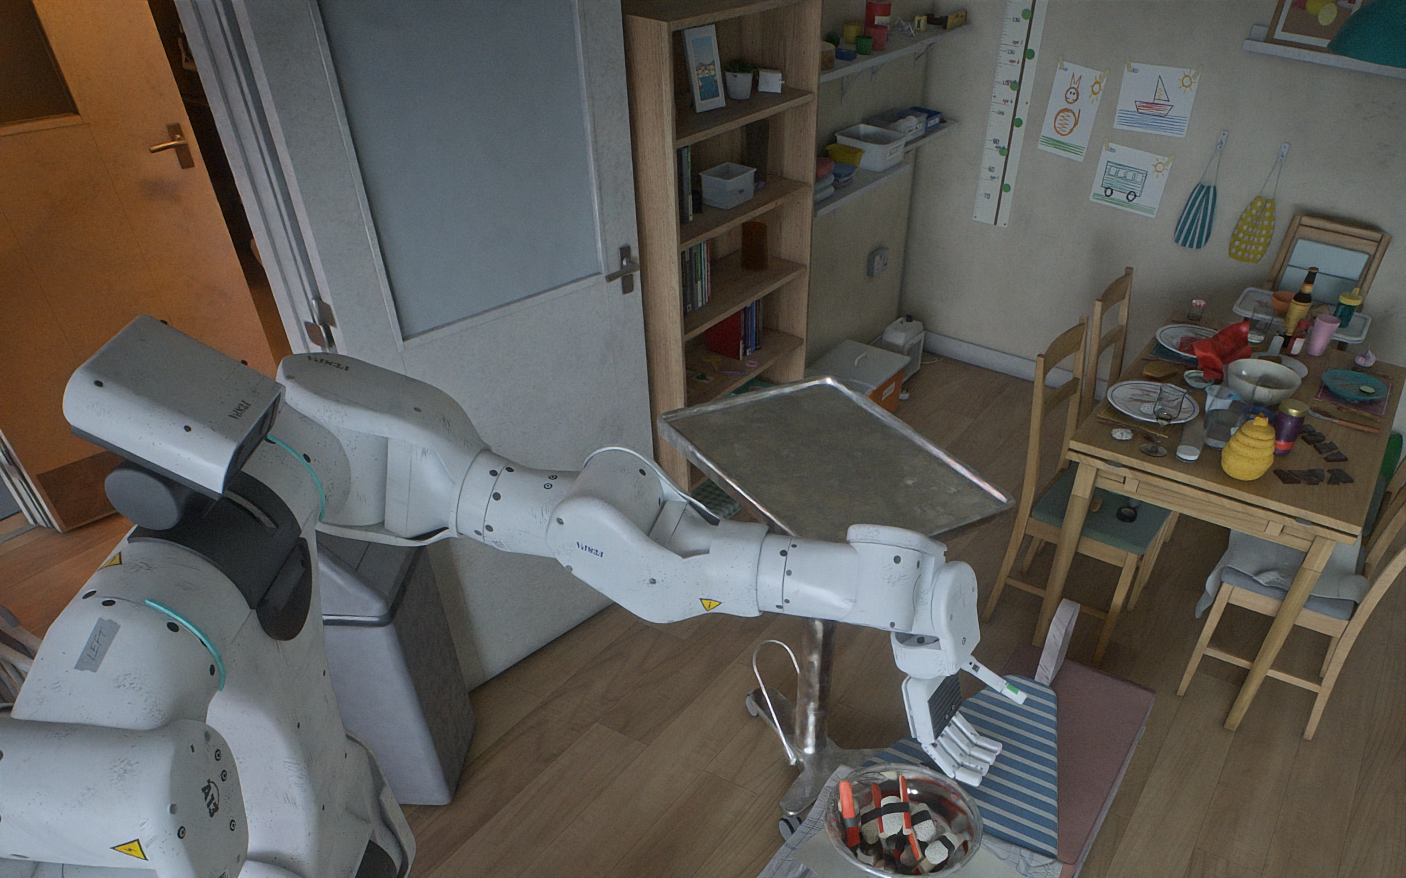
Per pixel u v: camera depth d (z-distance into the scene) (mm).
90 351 3084
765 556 937
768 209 2930
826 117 3538
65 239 2900
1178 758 2934
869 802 1439
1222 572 2819
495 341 2383
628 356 2762
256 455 796
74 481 3219
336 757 955
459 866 2456
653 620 970
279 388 709
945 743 1148
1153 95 3762
